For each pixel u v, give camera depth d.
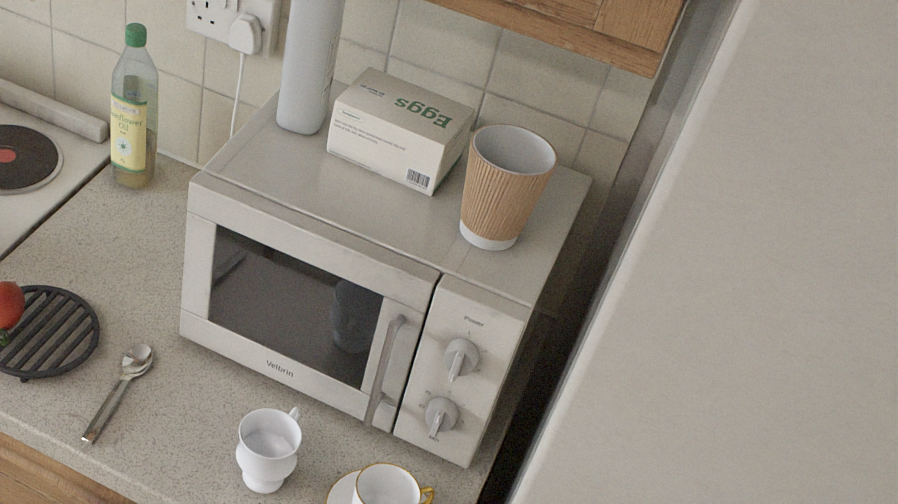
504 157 1.197
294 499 1.263
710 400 0.802
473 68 1.372
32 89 1.784
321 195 1.237
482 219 1.168
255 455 1.196
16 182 1.608
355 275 1.196
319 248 1.197
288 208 1.216
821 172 0.659
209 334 1.381
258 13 1.442
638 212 0.882
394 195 1.253
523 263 1.190
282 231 1.208
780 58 0.630
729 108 0.662
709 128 0.676
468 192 1.170
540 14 1.005
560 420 0.888
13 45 1.743
